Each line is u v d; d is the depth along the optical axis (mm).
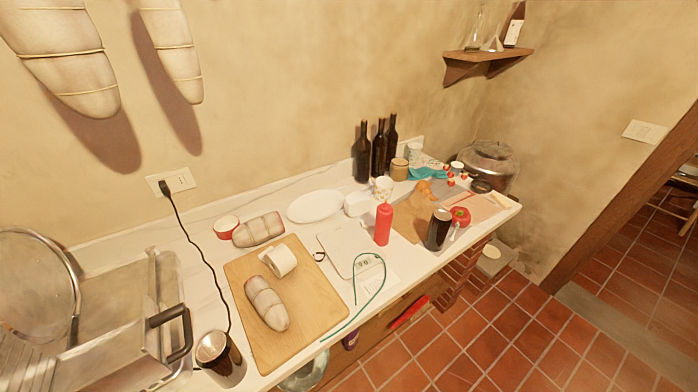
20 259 481
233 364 489
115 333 516
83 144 620
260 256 788
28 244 512
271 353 565
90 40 338
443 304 1503
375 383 1261
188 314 530
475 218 964
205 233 896
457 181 1186
